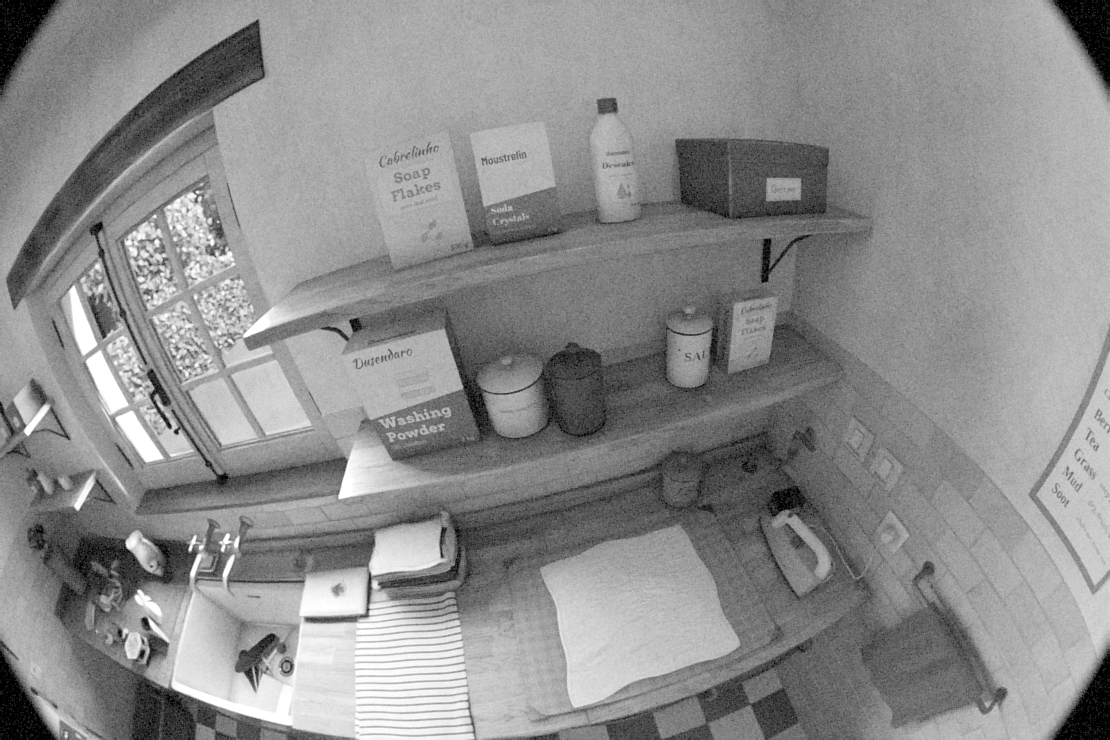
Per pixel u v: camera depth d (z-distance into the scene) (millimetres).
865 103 464
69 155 269
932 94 305
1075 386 170
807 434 926
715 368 836
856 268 662
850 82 471
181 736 631
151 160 451
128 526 896
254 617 1022
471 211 681
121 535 916
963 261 382
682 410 739
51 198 285
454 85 550
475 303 779
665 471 1022
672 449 1121
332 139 549
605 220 600
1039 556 199
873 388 677
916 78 318
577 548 997
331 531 1053
